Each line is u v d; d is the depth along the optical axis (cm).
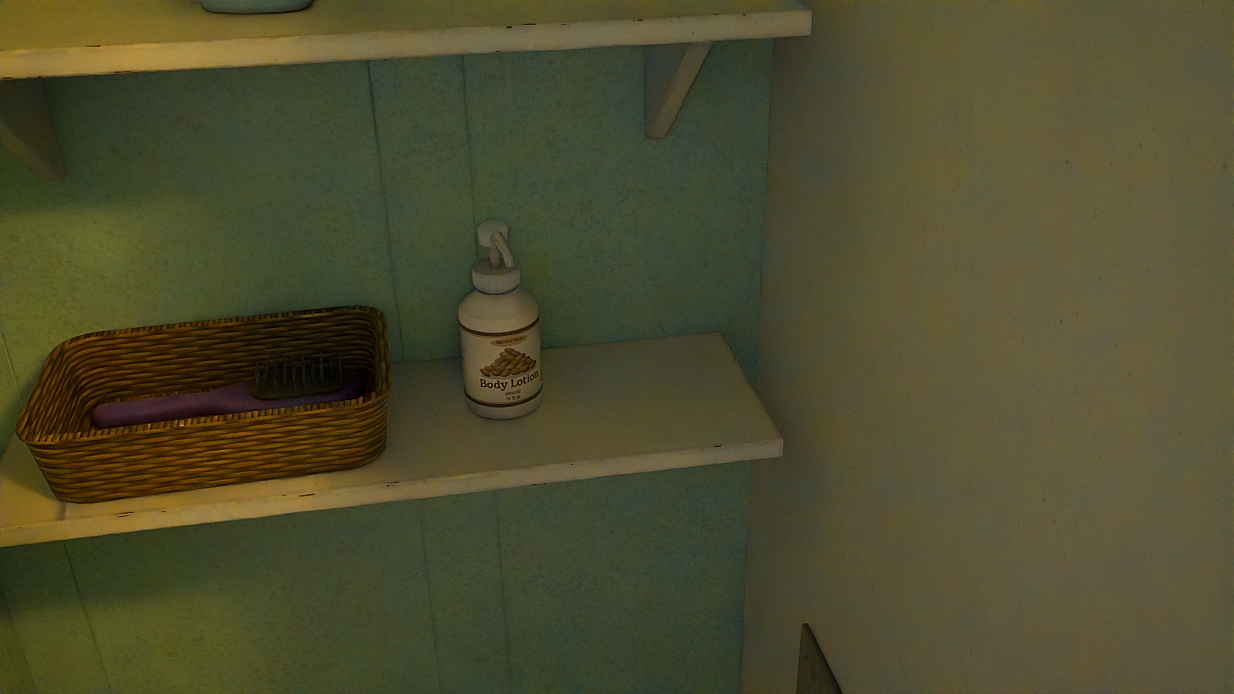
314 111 96.6
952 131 68.8
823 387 96.7
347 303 105.3
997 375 66.2
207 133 95.8
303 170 98.8
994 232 64.9
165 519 88.3
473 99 98.7
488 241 93.1
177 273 100.9
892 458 83.1
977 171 66.2
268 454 89.3
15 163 94.0
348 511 115.9
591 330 111.4
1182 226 48.7
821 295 95.0
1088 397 57.0
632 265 109.0
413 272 105.1
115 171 95.8
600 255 107.8
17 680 114.1
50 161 91.1
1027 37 59.4
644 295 110.7
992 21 62.8
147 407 97.2
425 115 98.5
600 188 104.7
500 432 97.3
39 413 89.0
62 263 98.6
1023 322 62.6
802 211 97.7
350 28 75.3
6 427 104.7
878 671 90.2
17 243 97.1
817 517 101.7
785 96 99.3
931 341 74.6
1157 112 49.6
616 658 132.1
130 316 101.9
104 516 87.3
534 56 97.9
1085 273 56.2
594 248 107.4
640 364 107.9
